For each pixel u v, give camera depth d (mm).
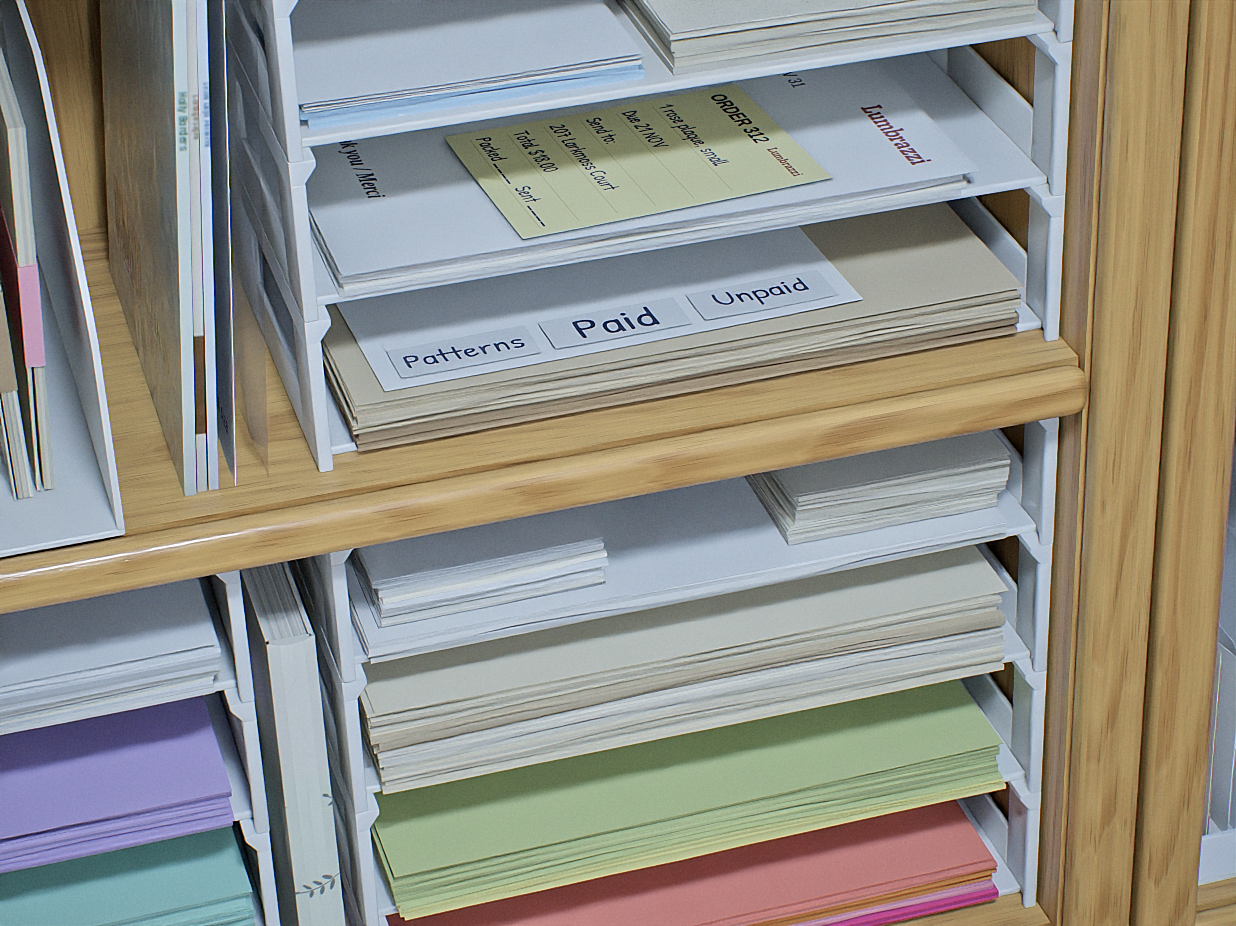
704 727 1387
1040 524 1383
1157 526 1364
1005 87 1337
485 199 1282
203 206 1188
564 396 1281
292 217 1202
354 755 1332
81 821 1312
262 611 1326
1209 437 1332
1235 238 1283
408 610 1322
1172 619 1379
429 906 1389
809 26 1245
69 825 1317
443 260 1237
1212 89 1244
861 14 1251
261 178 1282
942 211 1390
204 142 1174
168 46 1163
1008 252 1369
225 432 1266
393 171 1309
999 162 1320
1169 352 1317
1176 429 1329
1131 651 1381
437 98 1213
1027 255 1348
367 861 1363
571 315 1313
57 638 1297
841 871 1476
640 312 1310
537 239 1247
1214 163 1261
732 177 1288
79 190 1457
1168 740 1415
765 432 1279
